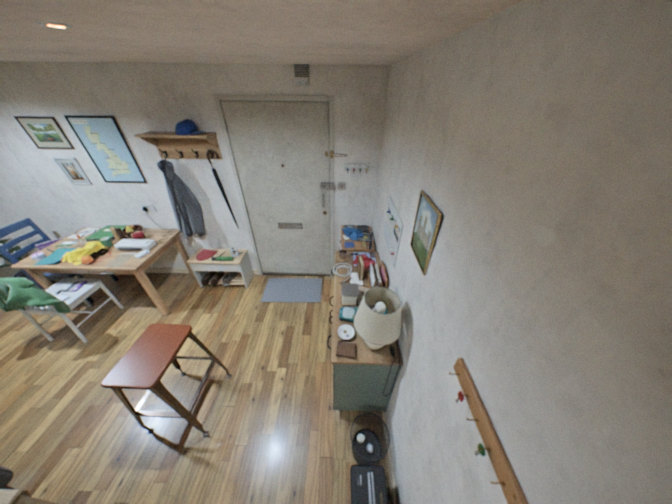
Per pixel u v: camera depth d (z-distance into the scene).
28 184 2.472
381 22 0.652
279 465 1.573
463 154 0.710
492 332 0.562
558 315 0.395
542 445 0.421
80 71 1.882
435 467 0.866
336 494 1.463
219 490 1.474
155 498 1.444
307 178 2.365
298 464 1.578
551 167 0.413
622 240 0.308
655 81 0.279
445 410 0.795
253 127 2.096
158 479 1.514
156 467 1.561
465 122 0.702
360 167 2.273
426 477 0.949
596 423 0.335
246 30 0.758
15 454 1.613
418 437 1.049
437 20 0.629
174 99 1.982
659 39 0.276
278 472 1.545
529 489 0.447
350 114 2.019
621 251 0.309
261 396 1.923
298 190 2.444
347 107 1.988
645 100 0.288
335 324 1.506
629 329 0.299
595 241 0.340
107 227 2.666
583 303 0.355
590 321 0.345
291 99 1.950
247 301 2.776
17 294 1.800
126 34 0.838
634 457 0.292
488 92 0.595
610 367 0.319
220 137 2.153
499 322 0.538
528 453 0.451
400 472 1.326
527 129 0.468
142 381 1.298
